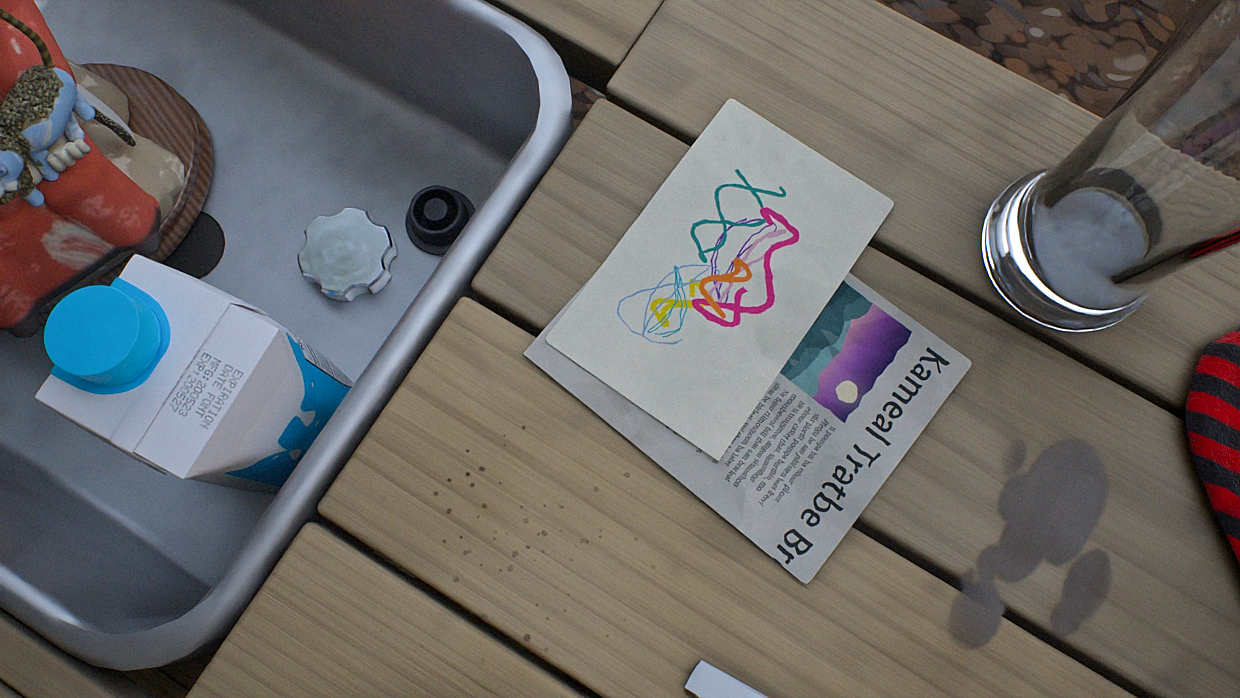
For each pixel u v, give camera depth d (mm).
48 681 278
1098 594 289
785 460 296
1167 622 287
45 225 356
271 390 298
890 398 302
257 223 440
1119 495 297
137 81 435
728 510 292
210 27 466
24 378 419
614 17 340
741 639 283
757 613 286
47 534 336
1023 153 327
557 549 290
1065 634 285
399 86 445
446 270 312
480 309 310
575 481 295
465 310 309
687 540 291
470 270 315
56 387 281
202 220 438
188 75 459
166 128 429
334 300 430
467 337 307
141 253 385
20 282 365
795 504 293
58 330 270
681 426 297
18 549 305
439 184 446
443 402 301
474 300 337
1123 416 303
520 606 285
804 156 324
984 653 283
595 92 1023
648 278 311
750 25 339
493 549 289
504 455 297
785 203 319
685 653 282
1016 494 296
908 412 301
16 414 414
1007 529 293
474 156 450
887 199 320
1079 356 313
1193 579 290
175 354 283
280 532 290
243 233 438
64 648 281
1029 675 282
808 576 287
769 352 304
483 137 442
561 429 299
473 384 303
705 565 289
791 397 301
